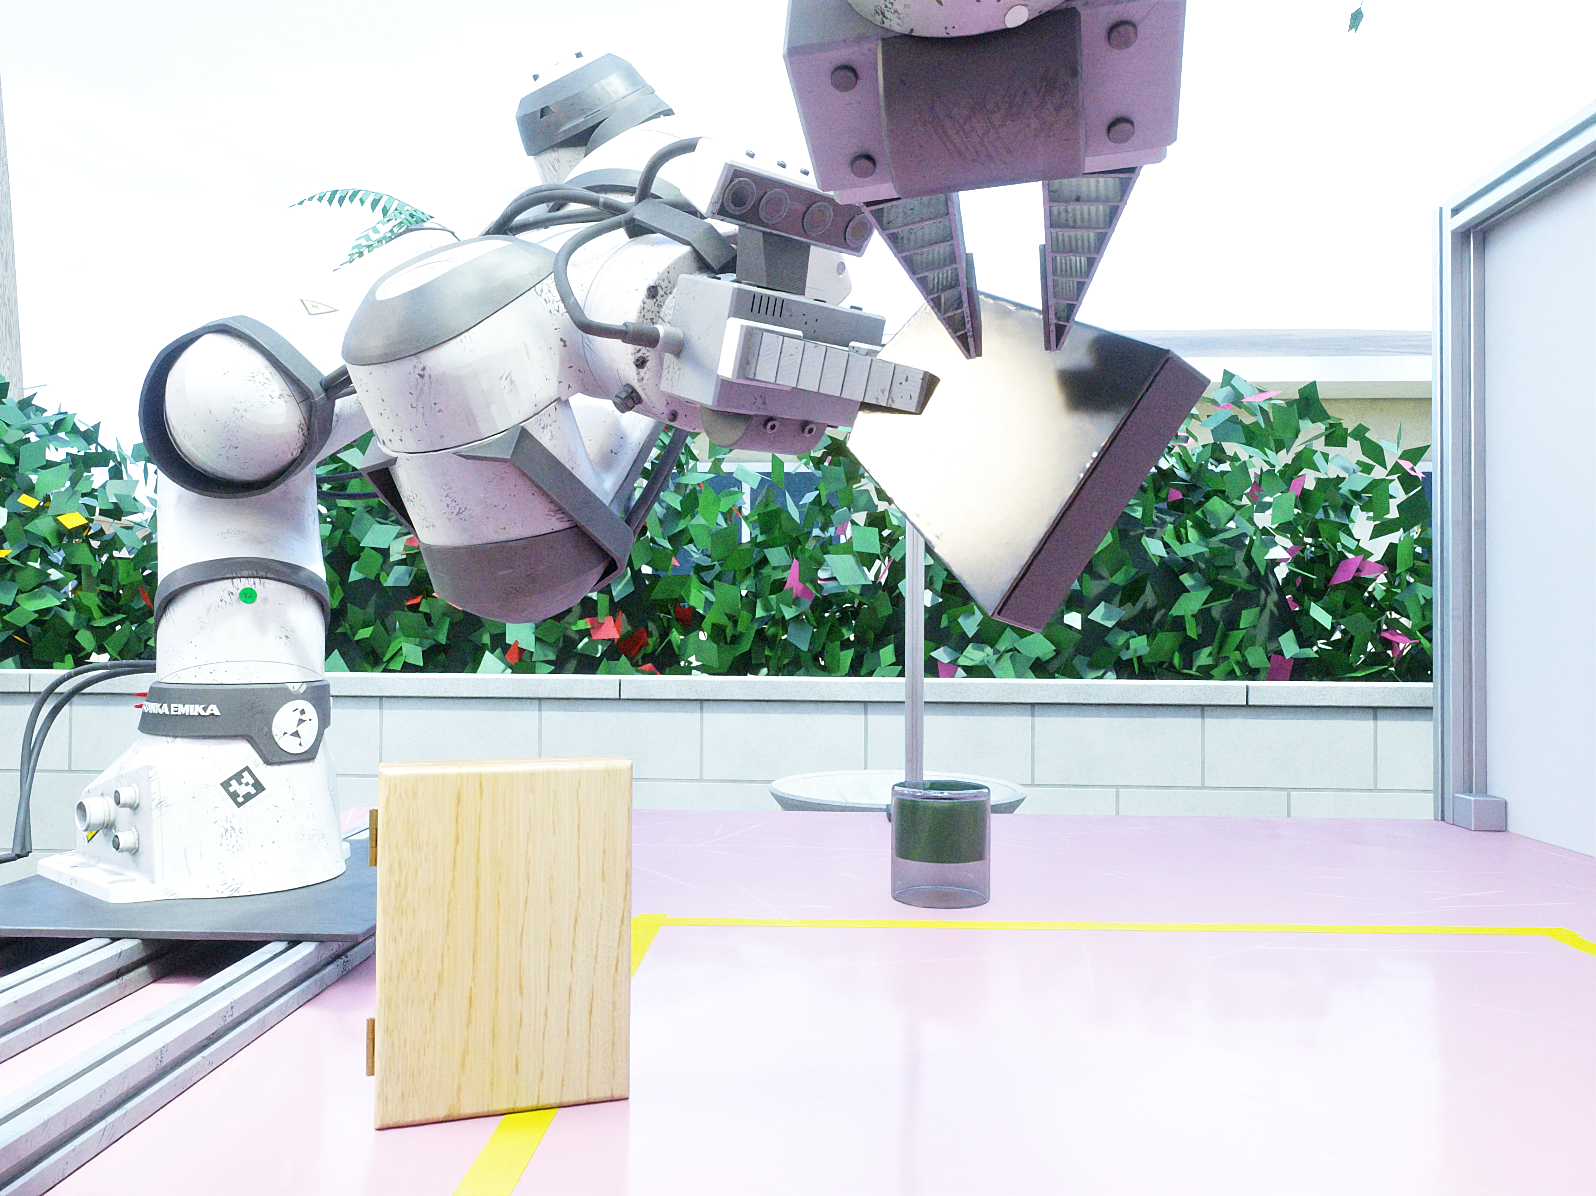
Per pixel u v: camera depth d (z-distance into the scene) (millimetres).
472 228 887
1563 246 1184
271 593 806
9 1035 585
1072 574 392
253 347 737
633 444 679
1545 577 1211
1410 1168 477
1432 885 1004
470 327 527
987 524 390
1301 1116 527
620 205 550
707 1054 598
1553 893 977
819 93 269
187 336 744
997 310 406
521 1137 500
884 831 1249
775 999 686
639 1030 633
